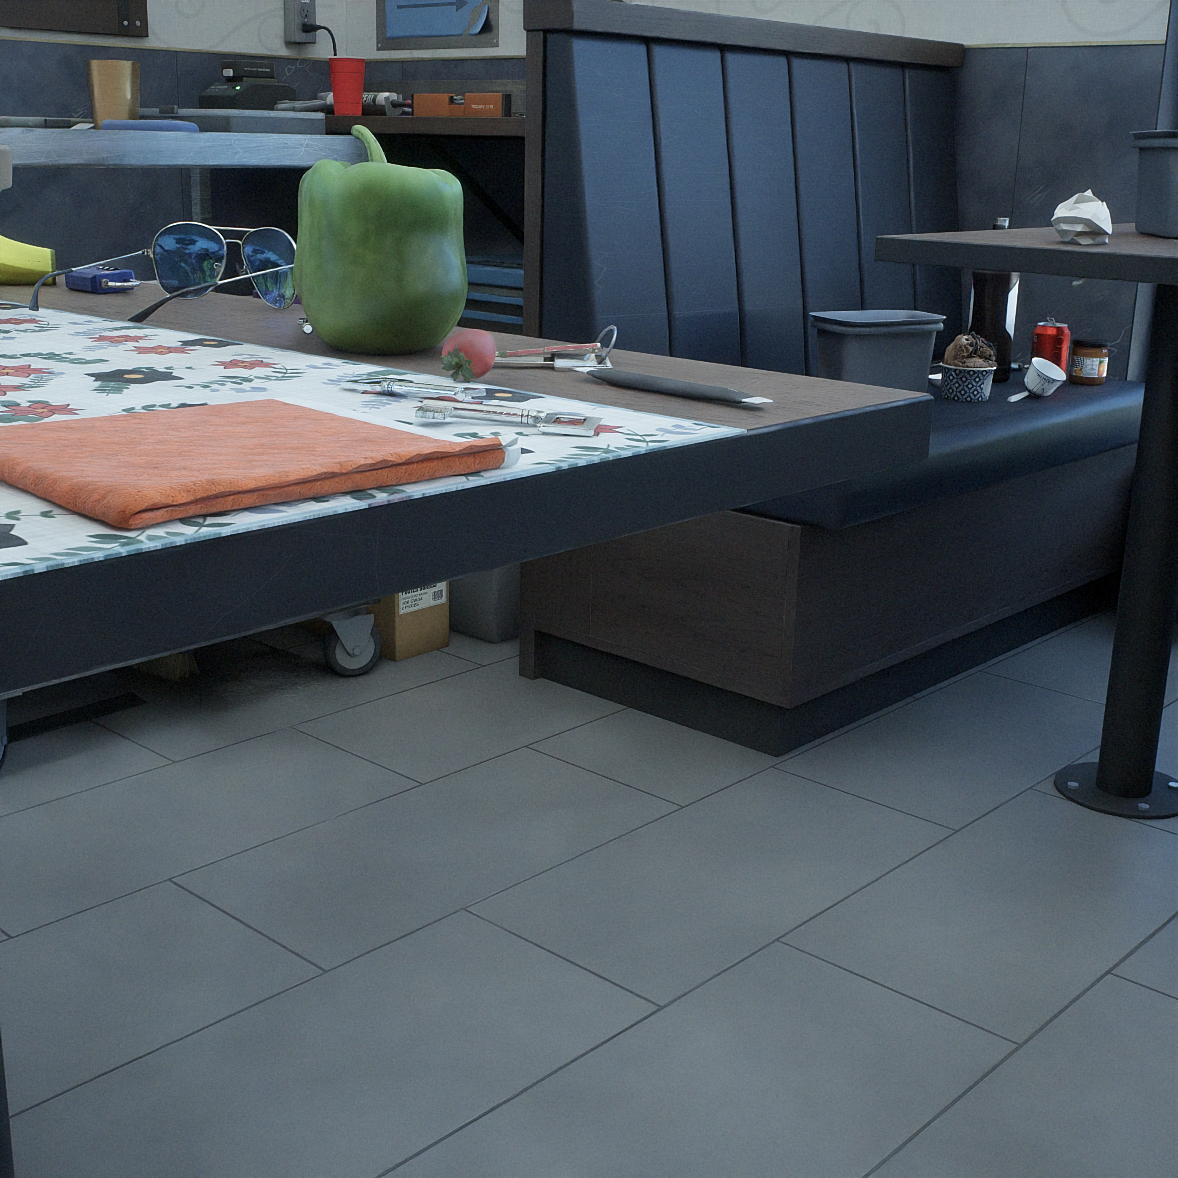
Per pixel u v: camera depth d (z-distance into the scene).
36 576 0.401
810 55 2.715
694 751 2.296
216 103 3.856
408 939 1.739
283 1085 1.467
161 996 1.612
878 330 2.510
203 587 0.440
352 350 0.803
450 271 0.793
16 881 1.850
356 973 1.666
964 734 2.388
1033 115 2.986
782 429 0.636
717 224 2.541
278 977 1.654
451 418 0.620
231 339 0.850
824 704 2.349
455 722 2.386
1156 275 1.754
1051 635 2.887
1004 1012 1.621
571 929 1.770
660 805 2.106
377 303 0.777
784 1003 1.628
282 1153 1.369
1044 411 2.550
